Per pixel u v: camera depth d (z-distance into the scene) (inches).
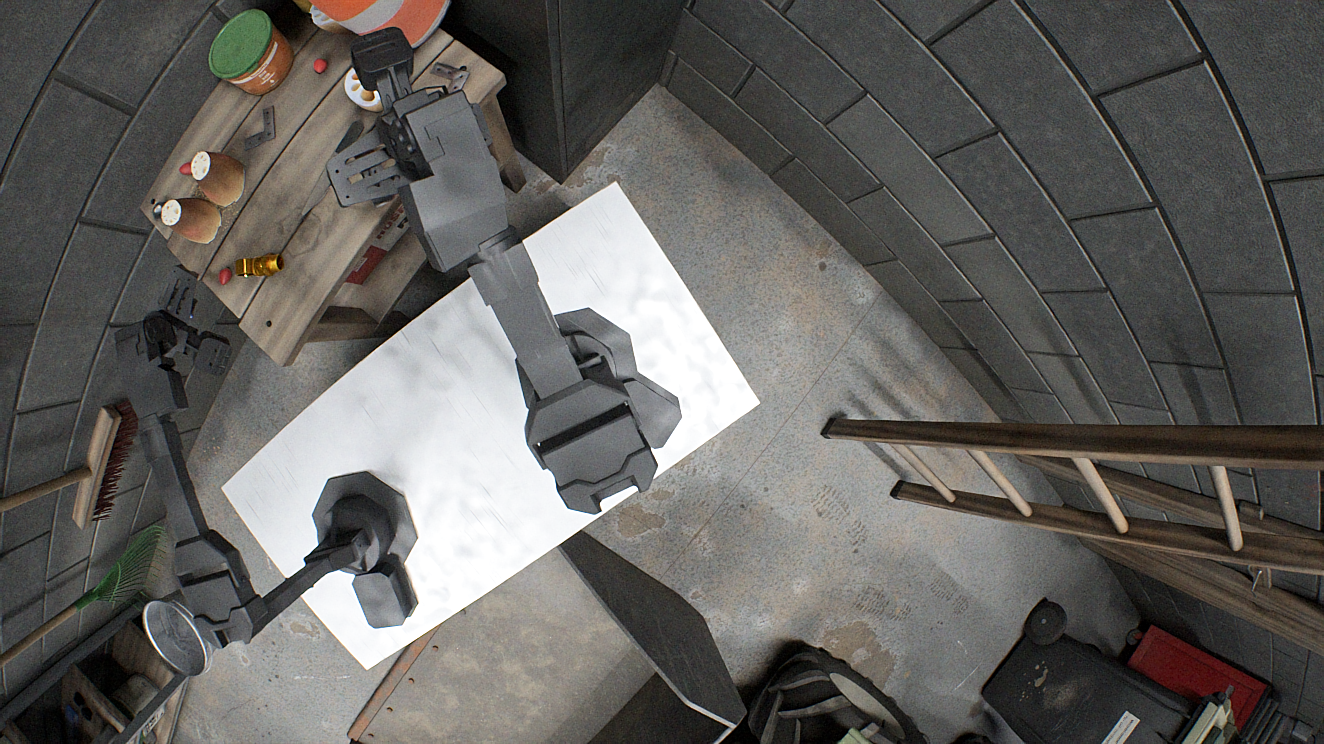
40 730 21.84
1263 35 9.35
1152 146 19.52
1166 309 27.58
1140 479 46.73
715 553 61.63
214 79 22.36
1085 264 31.68
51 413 21.20
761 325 59.52
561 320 34.43
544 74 27.87
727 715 38.88
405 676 54.37
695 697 38.57
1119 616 82.81
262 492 31.60
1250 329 21.38
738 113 49.38
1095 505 63.85
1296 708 41.29
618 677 58.79
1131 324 32.00
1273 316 18.93
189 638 45.08
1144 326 30.85
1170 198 20.97
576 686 58.66
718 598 62.44
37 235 14.39
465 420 34.25
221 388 47.92
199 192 23.60
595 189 54.31
